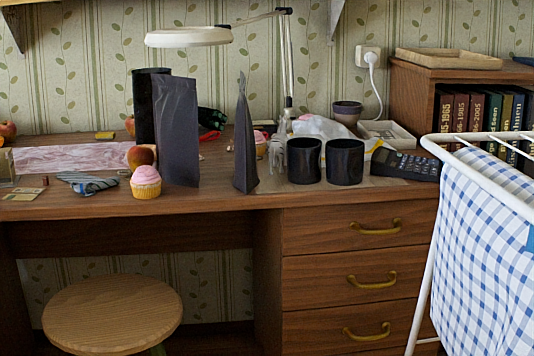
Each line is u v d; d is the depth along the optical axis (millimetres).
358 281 1171
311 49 1561
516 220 616
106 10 1432
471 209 704
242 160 1040
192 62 1520
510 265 585
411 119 1480
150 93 1269
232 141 1413
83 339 1051
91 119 1525
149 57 1496
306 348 1211
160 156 1145
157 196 1036
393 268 1175
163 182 1113
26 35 1414
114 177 1091
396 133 1488
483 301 666
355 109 1518
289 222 1098
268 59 1551
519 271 565
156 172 1035
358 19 1552
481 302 671
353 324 1209
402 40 1593
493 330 647
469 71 1327
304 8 1518
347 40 1568
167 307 1182
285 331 1185
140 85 1265
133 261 1692
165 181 1116
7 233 1533
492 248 629
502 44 1645
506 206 645
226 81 1553
